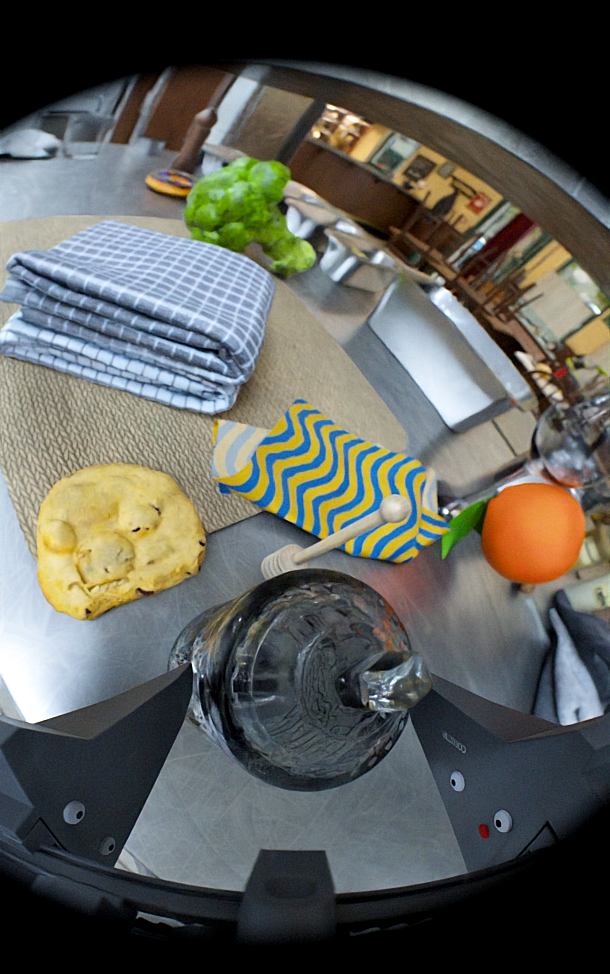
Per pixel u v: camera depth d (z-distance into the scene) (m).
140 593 0.163
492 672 0.273
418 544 0.275
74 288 0.158
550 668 0.301
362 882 0.138
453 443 0.409
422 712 0.086
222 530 0.217
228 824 0.138
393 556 0.251
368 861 0.149
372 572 0.256
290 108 0.554
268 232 0.321
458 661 0.259
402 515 0.131
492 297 1.797
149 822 0.124
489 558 0.270
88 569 0.153
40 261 0.143
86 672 0.149
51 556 0.151
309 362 0.332
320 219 0.520
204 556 0.191
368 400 0.349
